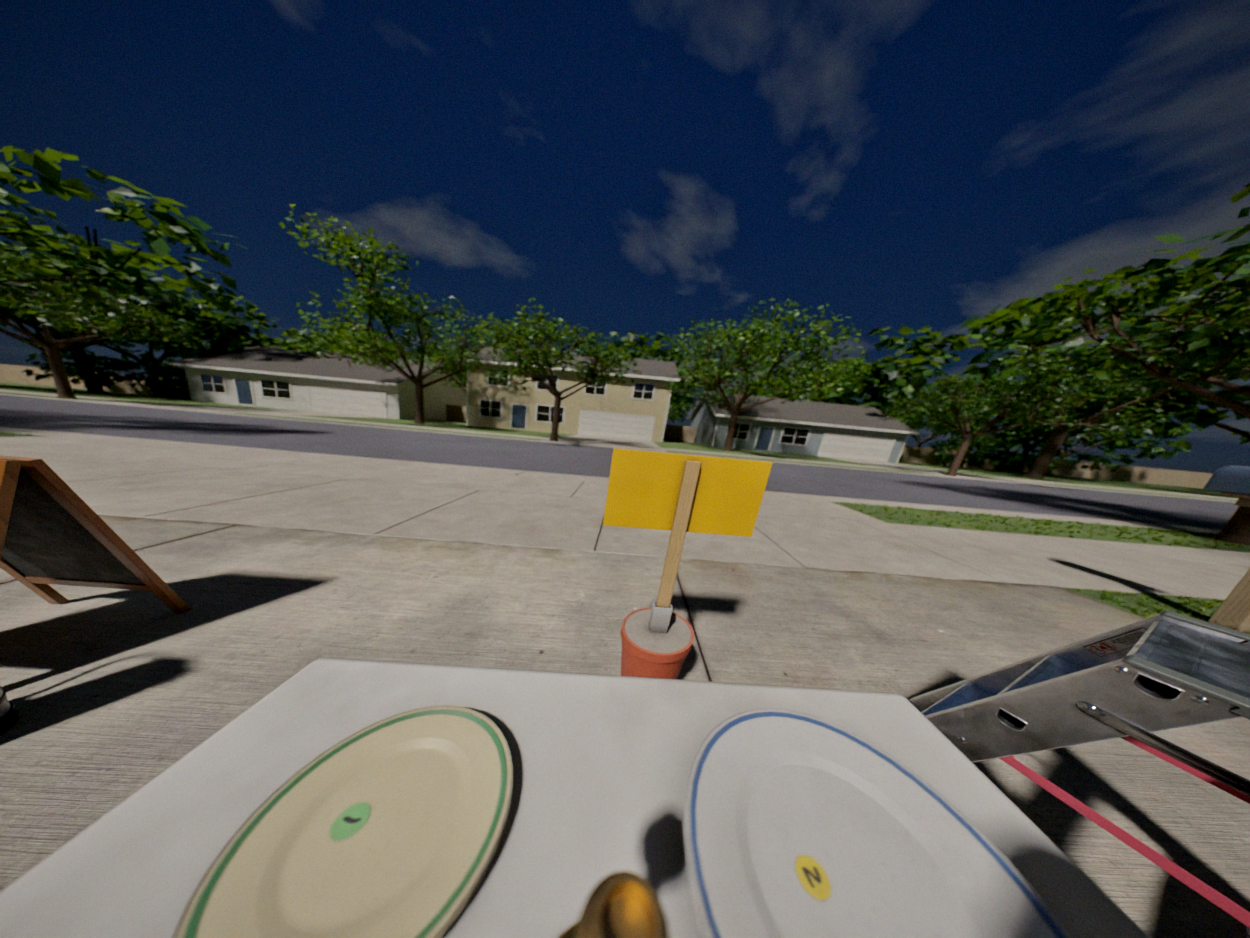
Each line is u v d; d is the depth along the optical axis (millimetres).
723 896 192
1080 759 917
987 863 220
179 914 181
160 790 235
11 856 552
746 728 304
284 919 177
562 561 1905
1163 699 442
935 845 231
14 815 603
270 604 1276
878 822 244
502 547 2029
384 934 173
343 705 313
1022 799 794
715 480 846
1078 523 4722
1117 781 862
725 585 1786
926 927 192
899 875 215
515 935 184
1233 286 4139
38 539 992
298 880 191
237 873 189
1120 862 684
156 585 1099
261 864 194
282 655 1031
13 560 1048
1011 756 589
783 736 302
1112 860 686
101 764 696
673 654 860
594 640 1236
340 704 314
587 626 1317
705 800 241
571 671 1072
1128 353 4759
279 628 1149
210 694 877
